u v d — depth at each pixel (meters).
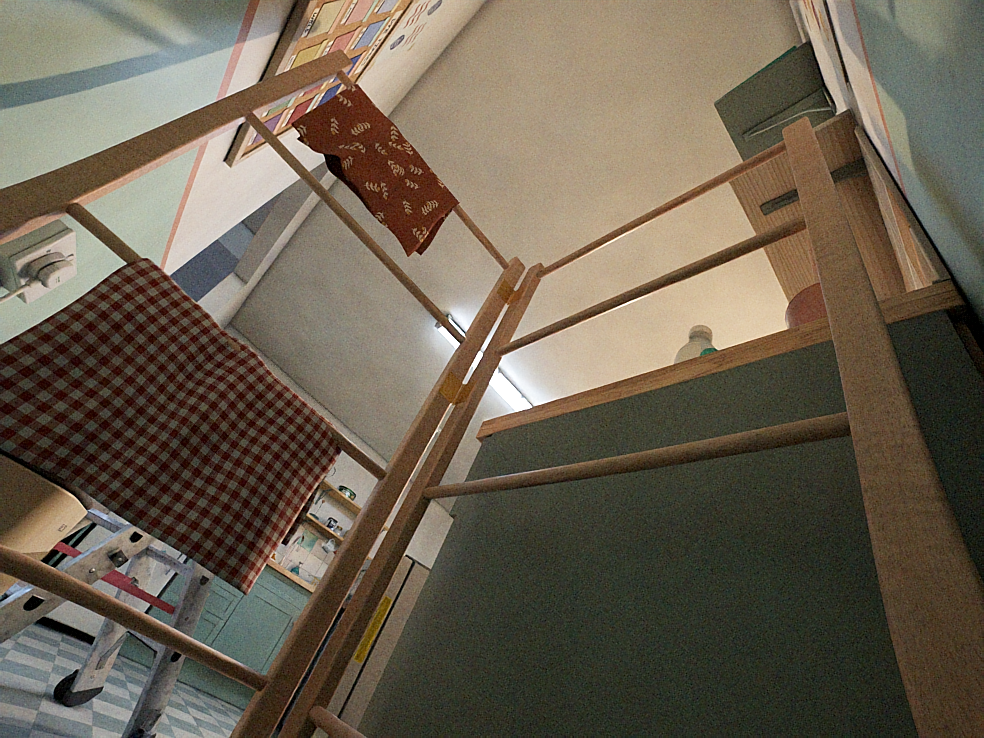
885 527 0.215
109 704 1.655
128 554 1.277
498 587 0.489
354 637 0.484
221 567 0.434
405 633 0.536
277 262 3.072
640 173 1.794
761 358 0.454
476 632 0.463
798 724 0.241
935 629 0.180
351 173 0.688
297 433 0.532
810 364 0.404
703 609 0.324
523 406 3.091
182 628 1.427
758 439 0.310
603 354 2.585
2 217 0.392
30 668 1.643
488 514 0.596
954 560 0.190
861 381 0.277
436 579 0.572
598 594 0.398
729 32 1.355
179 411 0.448
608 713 0.316
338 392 4.058
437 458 0.632
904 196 0.465
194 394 0.464
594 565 0.424
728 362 0.484
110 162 0.462
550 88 1.684
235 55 0.631
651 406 0.525
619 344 2.488
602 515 0.462
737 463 0.391
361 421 4.290
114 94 0.503
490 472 0.664
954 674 0.170
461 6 1.358
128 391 0.423
